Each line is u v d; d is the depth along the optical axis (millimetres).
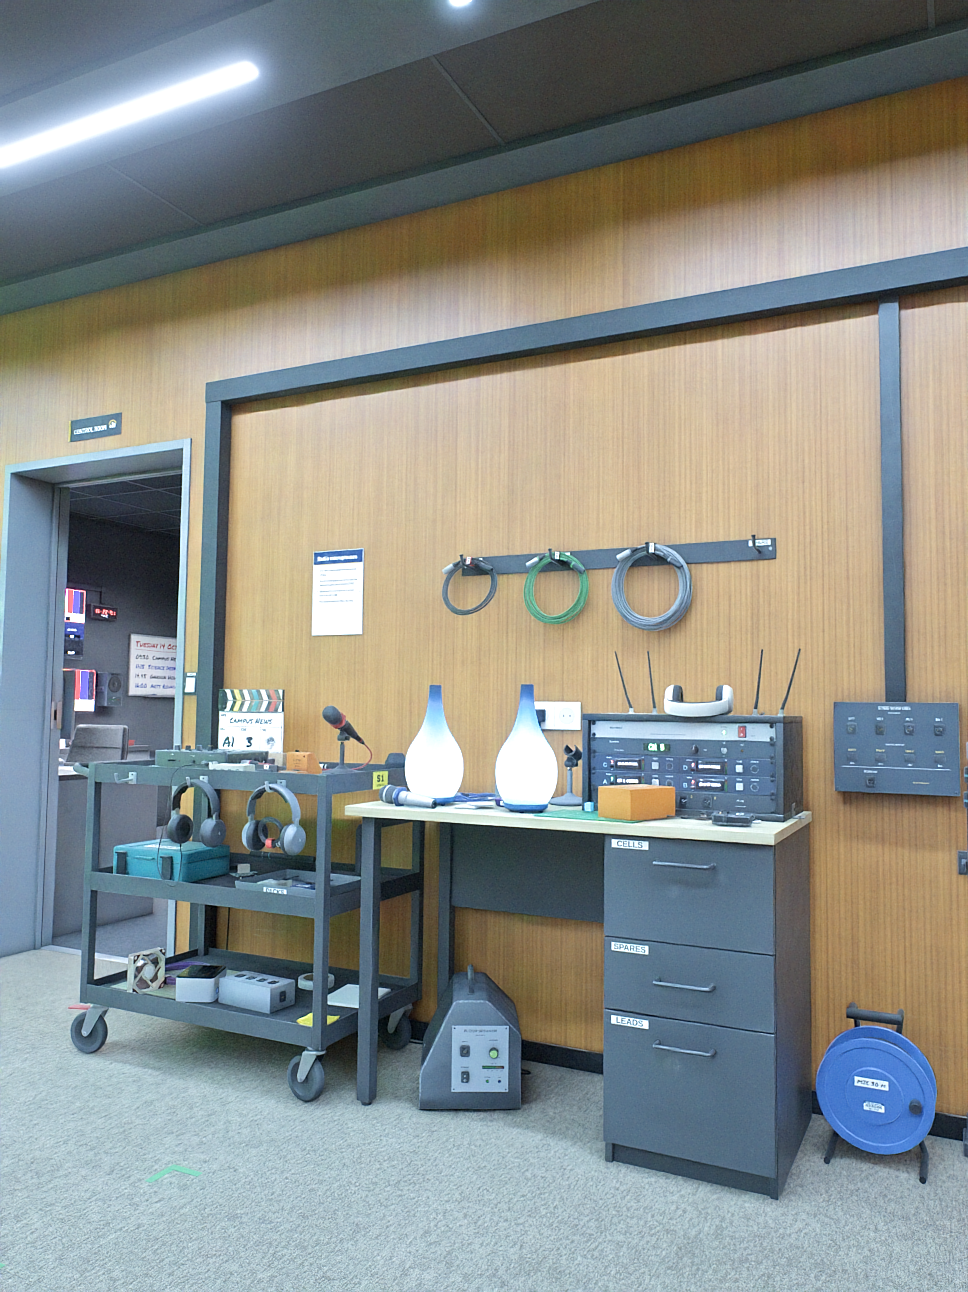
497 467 3192
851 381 2718
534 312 3170
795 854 2452
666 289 2975
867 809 2626
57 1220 2039
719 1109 2207
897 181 2699
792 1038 2359
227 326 3750
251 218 3469
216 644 3608
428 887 3201
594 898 2860
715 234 2919
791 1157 2314
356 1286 1818
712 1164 2206
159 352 3900
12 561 4236
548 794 2539
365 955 2669
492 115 2884
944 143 2652
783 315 2813
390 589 3343
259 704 3398
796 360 2789
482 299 3259
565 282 3128
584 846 2884
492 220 3262
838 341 2741
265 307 3672
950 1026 2504
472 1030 2621
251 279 3712
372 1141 2428
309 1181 2219
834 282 2696
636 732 2585
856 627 2669
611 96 2789
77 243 3713
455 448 3267
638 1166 2310
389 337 3414
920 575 2607
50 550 4410
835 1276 1869
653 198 3014
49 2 2440
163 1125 2507
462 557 3120
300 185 3282
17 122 2900
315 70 2647
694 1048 2241
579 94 2781
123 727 5683
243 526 3649
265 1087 2765
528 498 3135
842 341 2736
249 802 2711
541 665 3076
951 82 2654
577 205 3127
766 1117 2161
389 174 3217
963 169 2626
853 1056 2356
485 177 3169
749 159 2888
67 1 2436
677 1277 1860
